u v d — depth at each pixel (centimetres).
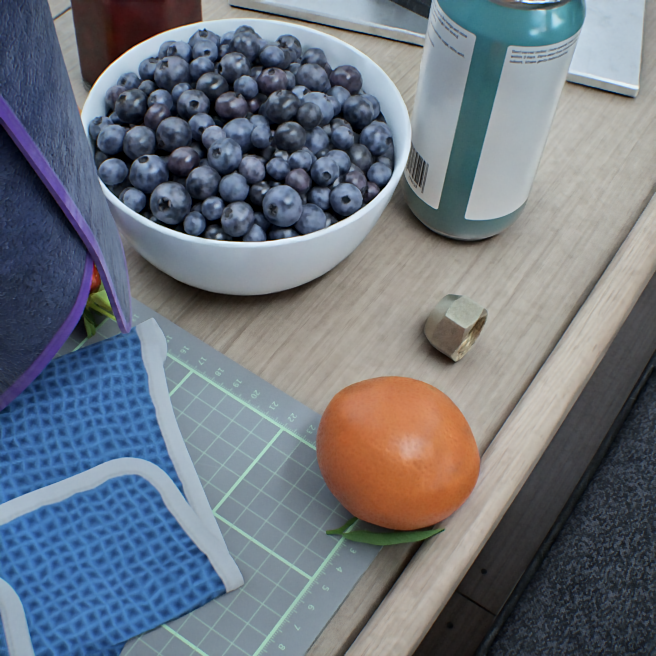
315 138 43.3
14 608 35.9
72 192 30.5
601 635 66.1
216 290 44.8
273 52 44.7
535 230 51.8
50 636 35.2
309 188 42.6
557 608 67.7
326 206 42.5
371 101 46.7
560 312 48.8
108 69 46.0
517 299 49.1
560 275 50.2
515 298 49.1
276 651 37.9
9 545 37.7
